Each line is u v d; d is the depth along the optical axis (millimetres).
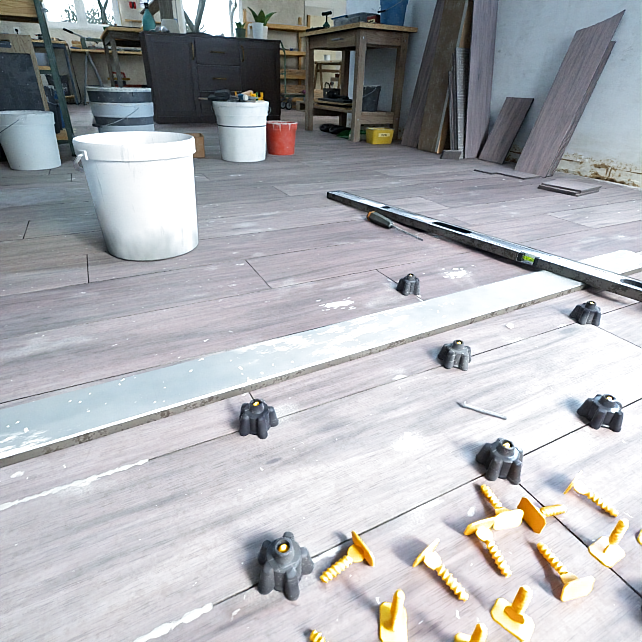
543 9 2333
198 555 423
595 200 1820
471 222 1480
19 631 362
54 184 1833
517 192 1921
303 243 1245
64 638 358
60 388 643
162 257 1100
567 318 879
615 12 2033
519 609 364
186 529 447
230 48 4313
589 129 2246
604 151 2202
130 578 402
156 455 534
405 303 921
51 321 817
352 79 4087
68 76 6672
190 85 4309
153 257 1090
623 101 2078
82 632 362
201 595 390
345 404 627
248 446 551
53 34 6636
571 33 2229
